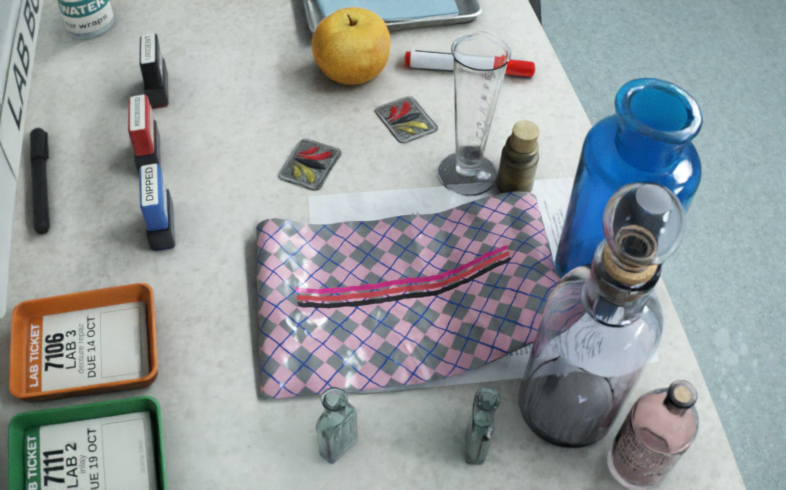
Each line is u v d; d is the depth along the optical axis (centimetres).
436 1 93.4
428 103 84.4
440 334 68.3
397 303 70.1
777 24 237.3
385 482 61.3
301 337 67.1
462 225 74.1
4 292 17.9
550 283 65.9
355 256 72.9
